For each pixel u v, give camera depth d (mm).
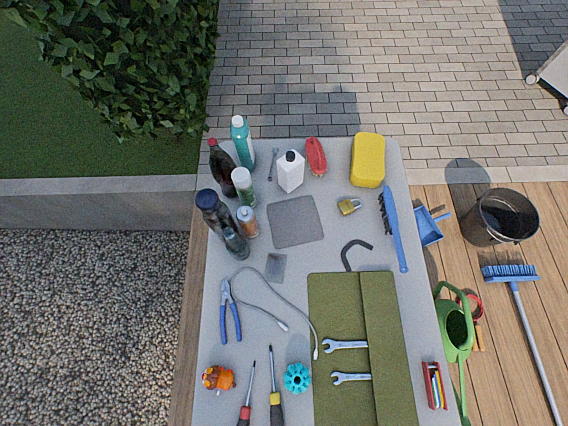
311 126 1945
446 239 1620
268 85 2099
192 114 1534
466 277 1533
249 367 744
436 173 1798
